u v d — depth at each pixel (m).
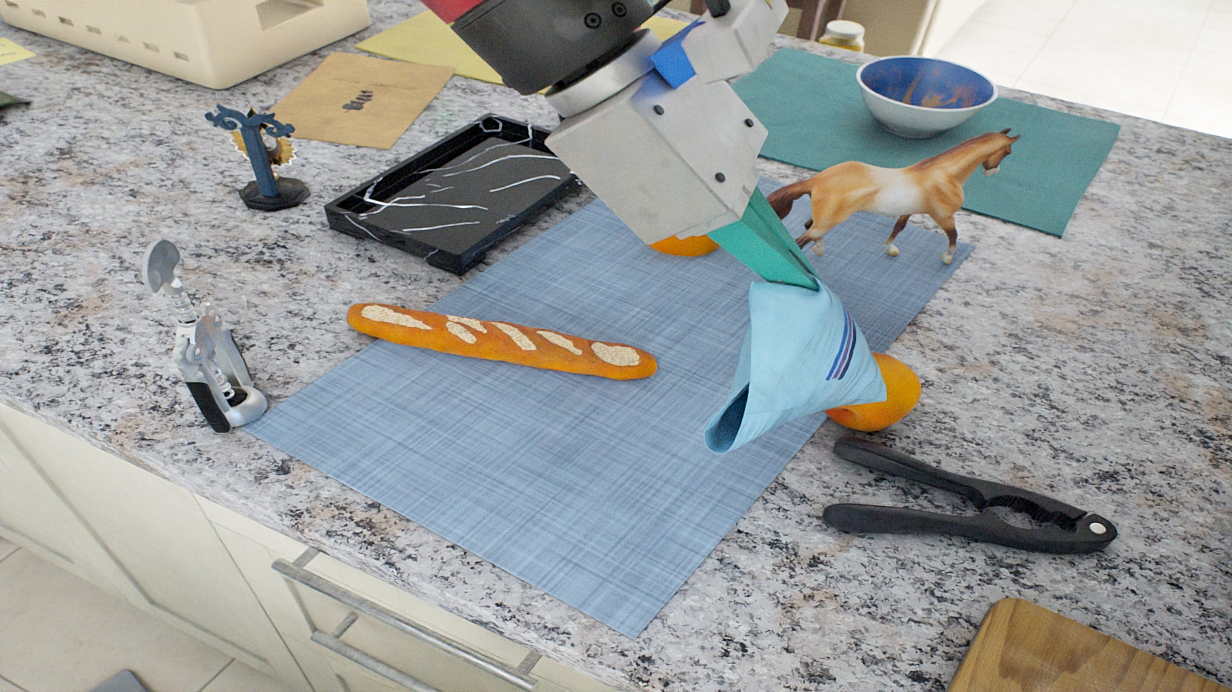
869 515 0.639
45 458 1.002
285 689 1.410
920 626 0.601
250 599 1.028
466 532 0.636
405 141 1.021
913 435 0.727
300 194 0.924
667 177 0.454
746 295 0.845
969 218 0.961
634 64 0.446
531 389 0.742
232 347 0.688
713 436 0.538
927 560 0.639
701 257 0.885
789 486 0.682
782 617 0.601
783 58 1.220
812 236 0.827
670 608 0.601
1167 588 0.632
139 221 0.887
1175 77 3.196
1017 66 3.199
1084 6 3.644
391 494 0.657
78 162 0.958
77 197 0.912
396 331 0.757
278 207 0.908
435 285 0.837
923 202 0.813
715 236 0.511
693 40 0.404
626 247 0.891
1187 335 0.836
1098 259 0.918
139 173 0.948
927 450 0.716
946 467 0.704
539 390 0.741
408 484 0.664
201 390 0.644
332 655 1.050
